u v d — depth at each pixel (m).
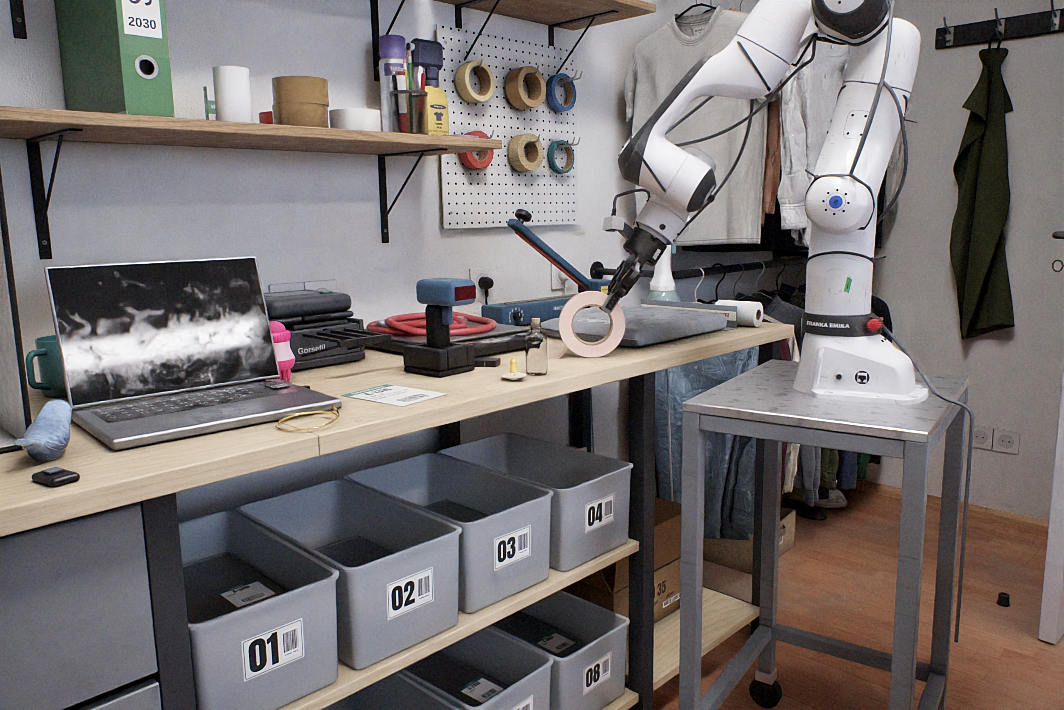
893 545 2.765
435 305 1.475
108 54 1.290
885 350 1.387
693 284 2.975
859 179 1.303
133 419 1.120
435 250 2.107
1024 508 2.904
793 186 2.094
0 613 0.867
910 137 3.010
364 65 1.901
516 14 2.177
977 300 2.783
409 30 1.980
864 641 2.159
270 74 1.740
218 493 1.753
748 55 1.388
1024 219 2.787
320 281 1.867
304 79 1.516
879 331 1.411
